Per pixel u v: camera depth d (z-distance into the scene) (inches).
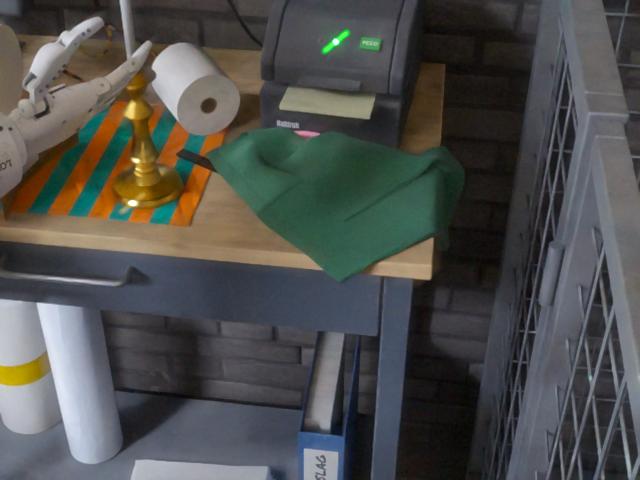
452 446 80.21
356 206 46.13
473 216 65.52
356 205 46.20
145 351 78.04
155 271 46.85
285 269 45.69
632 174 32.93
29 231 44.77
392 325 46.99
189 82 49.10
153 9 59.36
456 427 78.72
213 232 44.70
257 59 58.46
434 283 69.89
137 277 47.25
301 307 47.04
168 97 50.37
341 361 66.66
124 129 51.72
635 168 61.87
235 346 76.12
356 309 46.66
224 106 50.74
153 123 52.24
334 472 61.70
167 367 78.70
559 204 64.02
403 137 51.53
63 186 47.40
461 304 70.46
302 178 45.87
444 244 47.13
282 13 49.31
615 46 56.88
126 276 46.16
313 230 44.71
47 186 47.39
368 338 73.69
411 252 43.69
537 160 59.40
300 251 43.65
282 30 48.97
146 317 75.47
